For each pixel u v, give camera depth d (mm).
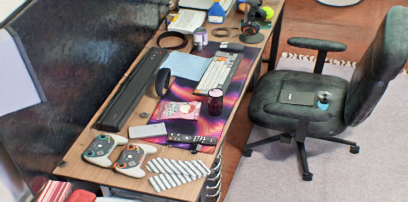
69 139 1933
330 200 2603
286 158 2815
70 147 1964
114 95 2270
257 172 2746
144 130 2081
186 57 2446
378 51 2045
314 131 2407
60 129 1832
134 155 1957
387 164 2770
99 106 2121
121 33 2111
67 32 1665
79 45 1776
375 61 2049
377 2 3983
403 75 3318
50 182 1903
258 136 2942
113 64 2129
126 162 1931
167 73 2172
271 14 2650
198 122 2131
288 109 2227
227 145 2903
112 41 2046
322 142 2898
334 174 2726
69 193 1922
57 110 1765
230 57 2416
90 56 1890
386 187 2656
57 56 1649
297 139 2399
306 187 2666
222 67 2361
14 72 399
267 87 2621
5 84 404
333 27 3744
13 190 1814
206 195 2446
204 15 2686
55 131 1799
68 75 1765
